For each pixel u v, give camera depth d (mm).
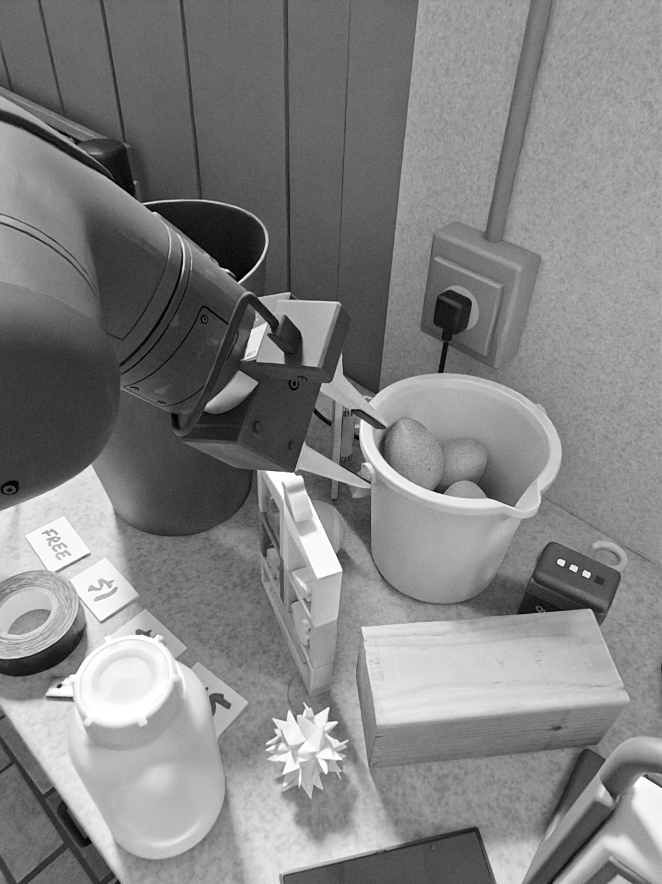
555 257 658
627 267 612
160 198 1131
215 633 663
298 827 537
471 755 574
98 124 1151
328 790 559
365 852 520
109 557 726
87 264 232
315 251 919
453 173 694
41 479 196
